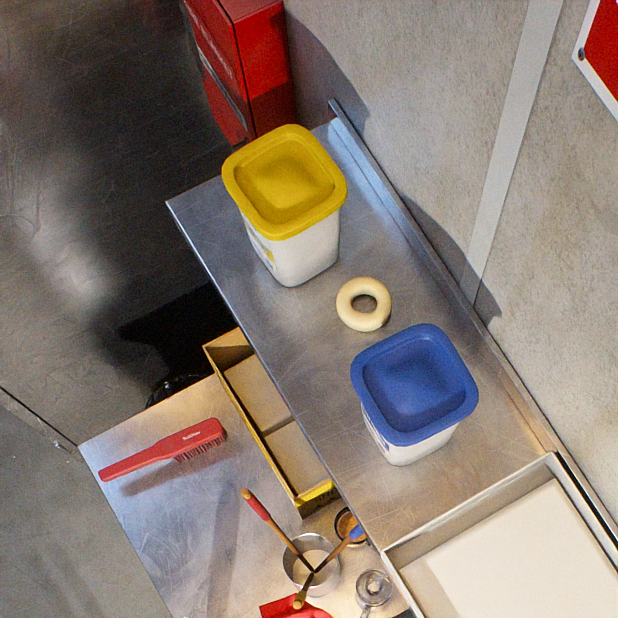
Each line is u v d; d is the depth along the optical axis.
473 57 0.532
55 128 1.066
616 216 0.482
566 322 0.617
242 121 0.951
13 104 0.998
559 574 0.746
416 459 0.764
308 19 0.765
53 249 1.276
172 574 1.261
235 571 1.267
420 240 0.788
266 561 1.273
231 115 0.994
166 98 1.124
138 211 1.305
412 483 0.771
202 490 1.290
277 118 0.948
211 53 0.915
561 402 0.708
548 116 0.491
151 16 0.993
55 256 1.293
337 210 0.716
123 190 1.242
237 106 0.939
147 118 1.138
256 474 1.299
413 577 0.738
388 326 0.801
